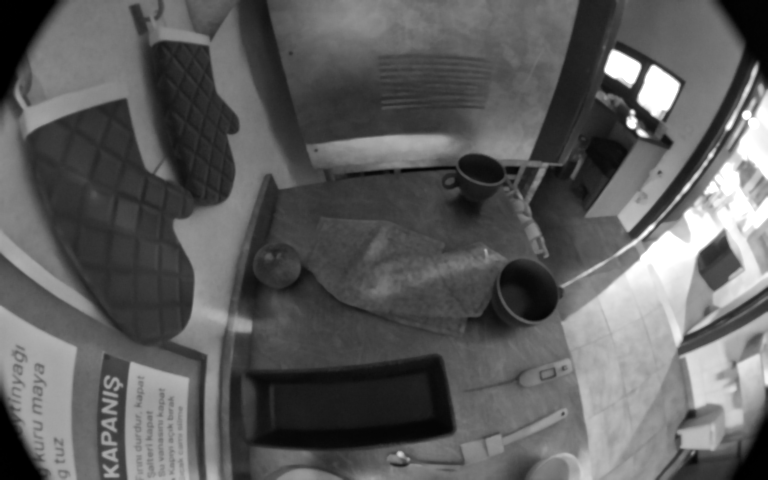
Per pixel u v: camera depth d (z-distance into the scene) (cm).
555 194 179.3
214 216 35.9
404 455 28.8
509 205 55.7
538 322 31.6
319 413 33.0
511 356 36.7
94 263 10.4
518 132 65.7
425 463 27.4
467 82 52.5
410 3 35.3
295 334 40.7
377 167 78.4
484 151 72.5
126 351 14.2
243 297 40.0
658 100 263.0
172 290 20.8
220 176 32.1
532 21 35.6
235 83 39.3
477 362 36.8
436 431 27.0
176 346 21.8
